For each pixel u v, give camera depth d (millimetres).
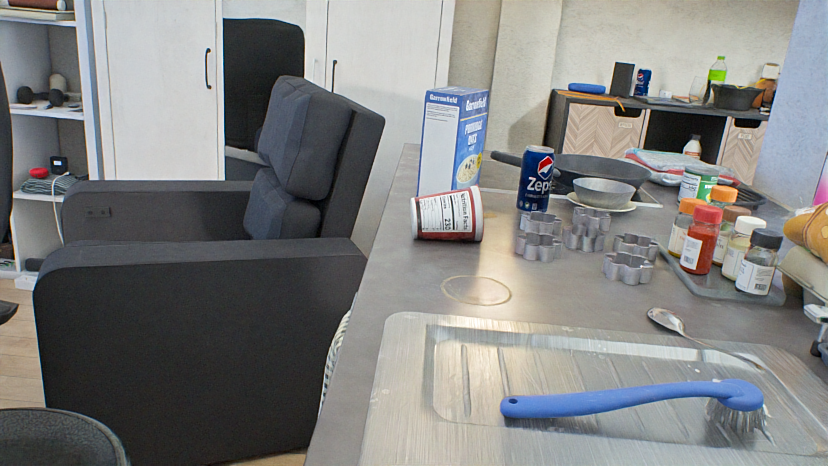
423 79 2309
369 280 846
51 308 1477
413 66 2296
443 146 1102
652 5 2724
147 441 1681
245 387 1738
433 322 741
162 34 2289
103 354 1559
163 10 2262
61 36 2850
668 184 1522
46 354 1508
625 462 530
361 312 754
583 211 1181
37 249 2900
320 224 1875
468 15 2763
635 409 619
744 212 970
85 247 1579
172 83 2345
